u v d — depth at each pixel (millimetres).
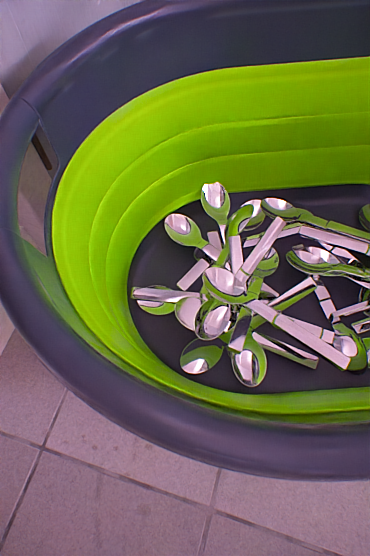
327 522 378
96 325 283
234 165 493
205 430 174
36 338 199
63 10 394
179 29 358
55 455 417
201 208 544
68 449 419
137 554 373
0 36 312
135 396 182
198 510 387
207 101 417
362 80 411
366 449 167
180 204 518
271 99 422
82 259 348
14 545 380
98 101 354
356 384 432
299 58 394
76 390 192
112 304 397
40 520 389
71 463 412
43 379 455
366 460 166
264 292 448
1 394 449
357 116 442
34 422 433
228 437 172
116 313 394
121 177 413
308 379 439
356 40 383
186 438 174
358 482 393
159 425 176
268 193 537
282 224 463
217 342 440
